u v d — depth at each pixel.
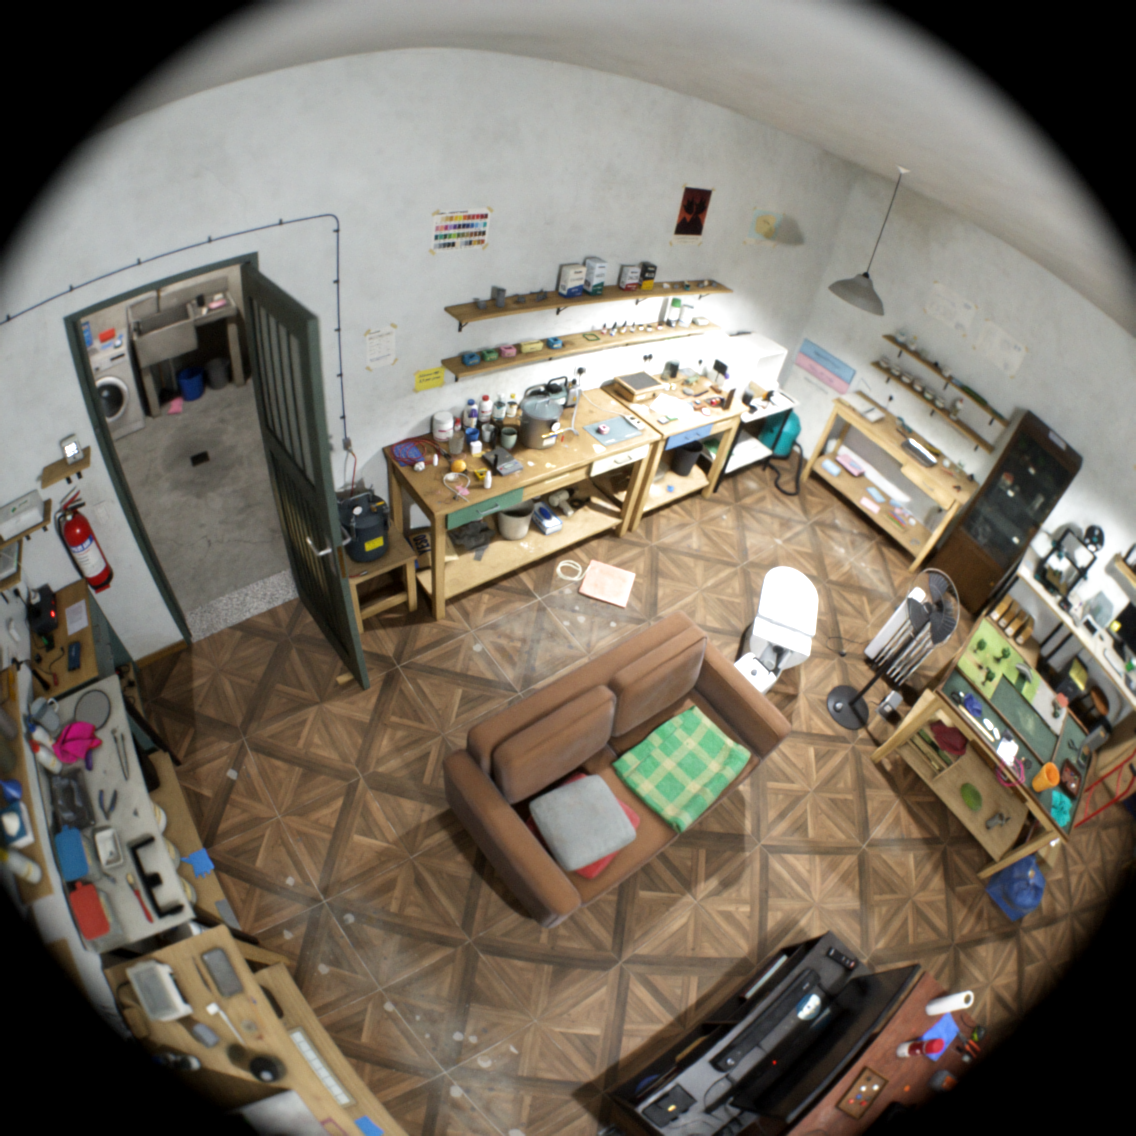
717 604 3.738
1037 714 2.480
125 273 1.462
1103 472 2.934
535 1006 1.960
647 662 2.376
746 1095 1.285
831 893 2.454
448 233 2.303
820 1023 1.480
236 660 2.868
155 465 3.811
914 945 2.218
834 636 3.704
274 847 2.236
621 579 3.729
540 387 3.396
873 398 4.560
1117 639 3.123
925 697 3.163
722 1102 1.345
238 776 2.428
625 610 3.584
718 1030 1.725
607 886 2.044
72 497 1.768
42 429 1.558
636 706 2.375
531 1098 1.632
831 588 4.028
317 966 1.897
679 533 4.153
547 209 2.511
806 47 0.413
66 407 1.599
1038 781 2.101
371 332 2.436
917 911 2.366
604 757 2.430
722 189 3.044
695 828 2.670
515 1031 1.862
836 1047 1.224
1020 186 0.783
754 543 4.219
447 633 3.261
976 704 2.483
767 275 3.955
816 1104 1.168
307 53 0.779
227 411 4.401
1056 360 2.980
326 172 1.741
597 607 3.566
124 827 1.440
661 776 2.379
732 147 2.811
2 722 1.101
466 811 2.146
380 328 2.452
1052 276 2.701
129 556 2.251
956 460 4.096
